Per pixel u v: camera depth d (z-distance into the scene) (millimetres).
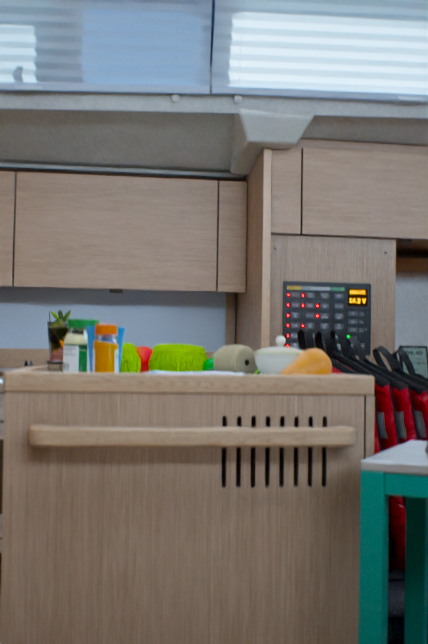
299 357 1488
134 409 1347
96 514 1332
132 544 1339
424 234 2321
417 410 1821
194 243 2449
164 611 1343
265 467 1407
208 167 2459
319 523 1385
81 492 1330
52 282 2386
